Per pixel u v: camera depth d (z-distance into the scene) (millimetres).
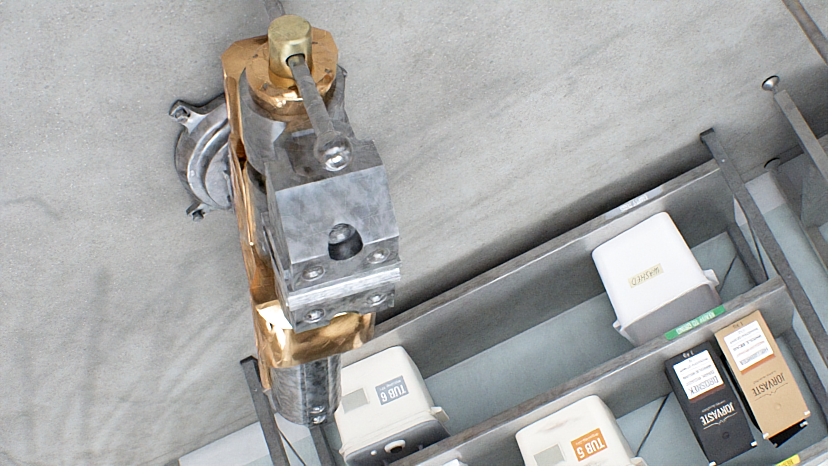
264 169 1704
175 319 2659
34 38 1686
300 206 1527
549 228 2974
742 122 2851
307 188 1528
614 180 2869
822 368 2905
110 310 2509
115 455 3256
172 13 1766
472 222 2783
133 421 3086
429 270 2929
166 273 2461
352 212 1550
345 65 2058
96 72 1815
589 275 3047
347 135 1587
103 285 2405
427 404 2886
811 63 2705
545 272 2917
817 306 2980
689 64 2497
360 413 2895
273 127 1609
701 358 2694
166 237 2336
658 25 2311
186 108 1959
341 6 1909
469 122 2381
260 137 1643
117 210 2183
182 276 2498
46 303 2380
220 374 3020
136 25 1757
